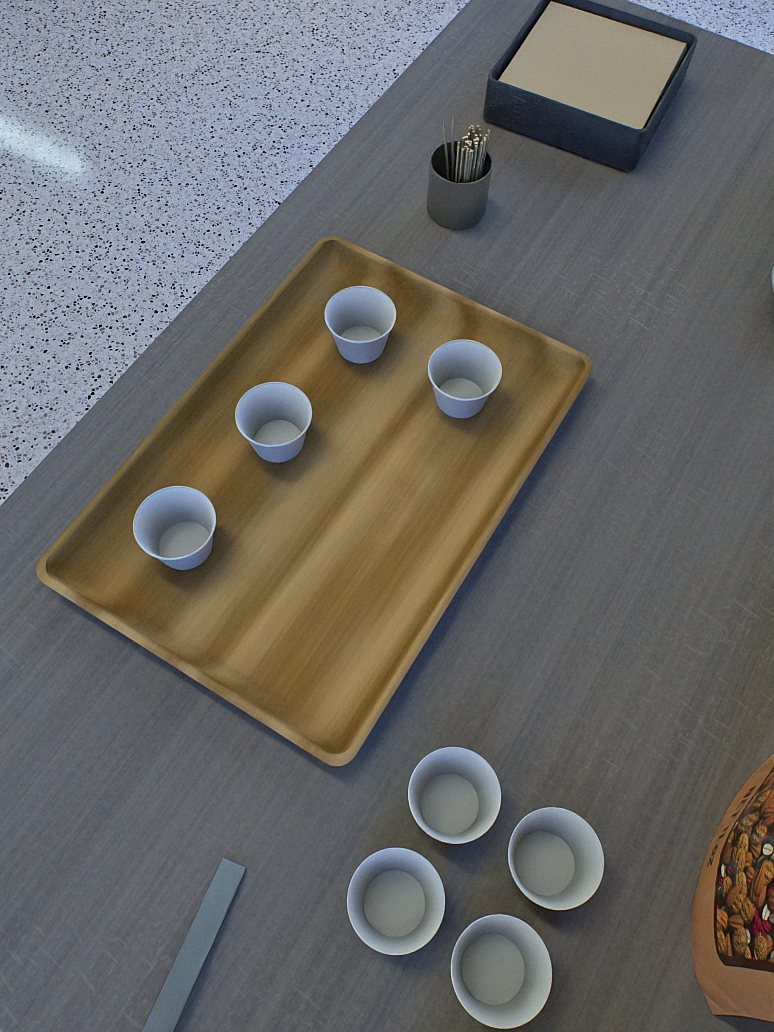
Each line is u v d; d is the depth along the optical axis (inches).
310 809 18.17
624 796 18.43
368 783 18.44
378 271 24.22
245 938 17.04
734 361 23.76
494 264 25.17
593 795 18.43
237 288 24.55
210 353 23.50
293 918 17.22
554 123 26.69
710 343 24.03
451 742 18.87
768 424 22.84
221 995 16.59
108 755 18.59
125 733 18.81
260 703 18.72
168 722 18.94
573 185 26.71
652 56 27.55
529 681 19.53
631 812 18.29
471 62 29.26
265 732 18.88
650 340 24.03
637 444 22.47
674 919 17.37
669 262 25.36
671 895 17.57
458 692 19.38
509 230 25.80
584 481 21.93
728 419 22.88
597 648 19.92
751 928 14.52
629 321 24.32
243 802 18.21
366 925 16.83
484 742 18.89
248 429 21.58
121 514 20.90
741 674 19.71
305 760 18.63
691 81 29.06
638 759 18.79
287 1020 16.42
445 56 29.37
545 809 17.10
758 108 28.52
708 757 18.84
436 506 21.24
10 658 19.51
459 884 17.57
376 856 16.67
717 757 18.85
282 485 21.42
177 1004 16.18
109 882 17.45
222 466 21.63
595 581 20.68
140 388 22.93
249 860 17.69
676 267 25.27
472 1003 16.04
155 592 20.06
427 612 19.75
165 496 20.01
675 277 25.10
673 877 17.72
